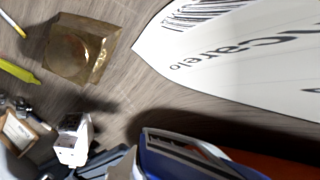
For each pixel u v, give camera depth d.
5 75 0.327
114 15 0.129
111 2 0.126
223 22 0.079
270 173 0.078
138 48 0.118
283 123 0.085
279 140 0.088
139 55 0.119
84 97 0.194
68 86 0.210
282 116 0.084
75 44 0.112
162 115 0.111
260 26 0.076
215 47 0.082
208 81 0.088
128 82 0.139
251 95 0.084
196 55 0.086
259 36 0.077
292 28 0.074
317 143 0.084
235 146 0.095
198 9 0.081
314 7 0.072
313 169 0.079
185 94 0.096
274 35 0.076
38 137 0.298
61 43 0.121
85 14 0.156
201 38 0.083
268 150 0.091
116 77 0.150
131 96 0.139
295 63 0.077
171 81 0.099
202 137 0.101
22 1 0.220
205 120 0.096
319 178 0.076
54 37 0.128
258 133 0.089
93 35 0.108
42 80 0.246
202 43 0.084
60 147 0.149
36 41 0.228
